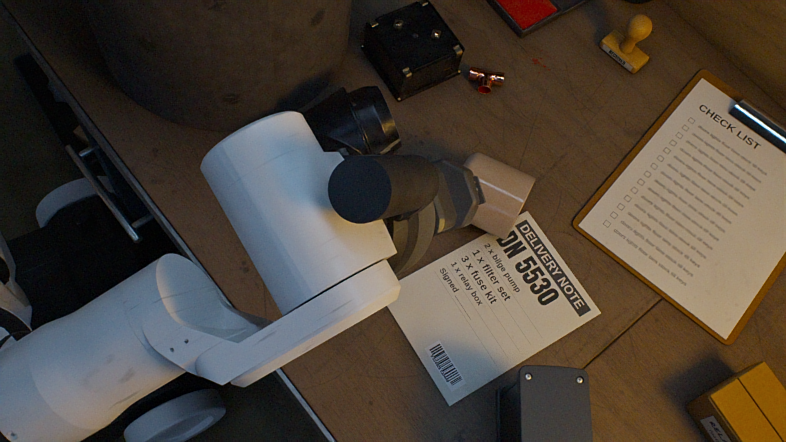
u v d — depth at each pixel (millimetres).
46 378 427
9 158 1857
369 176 380
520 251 897
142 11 735
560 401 726
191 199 885
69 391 427
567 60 1022
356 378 819
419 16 961
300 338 396
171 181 892
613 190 941
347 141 841
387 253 427
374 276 402
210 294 465
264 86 852
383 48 936
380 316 850
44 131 1896
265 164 399
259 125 402
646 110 1001
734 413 783
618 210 930
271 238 399
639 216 930
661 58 1039
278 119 408
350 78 975
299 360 821
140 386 434
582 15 1056
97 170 1847
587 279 893
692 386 853
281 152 402
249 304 840
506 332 855
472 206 577
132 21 756
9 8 967
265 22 755
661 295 891
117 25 779
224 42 769
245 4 724
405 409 810
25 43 964
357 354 830
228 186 405
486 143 956
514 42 1025
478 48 1015
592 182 948
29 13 967
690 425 834
